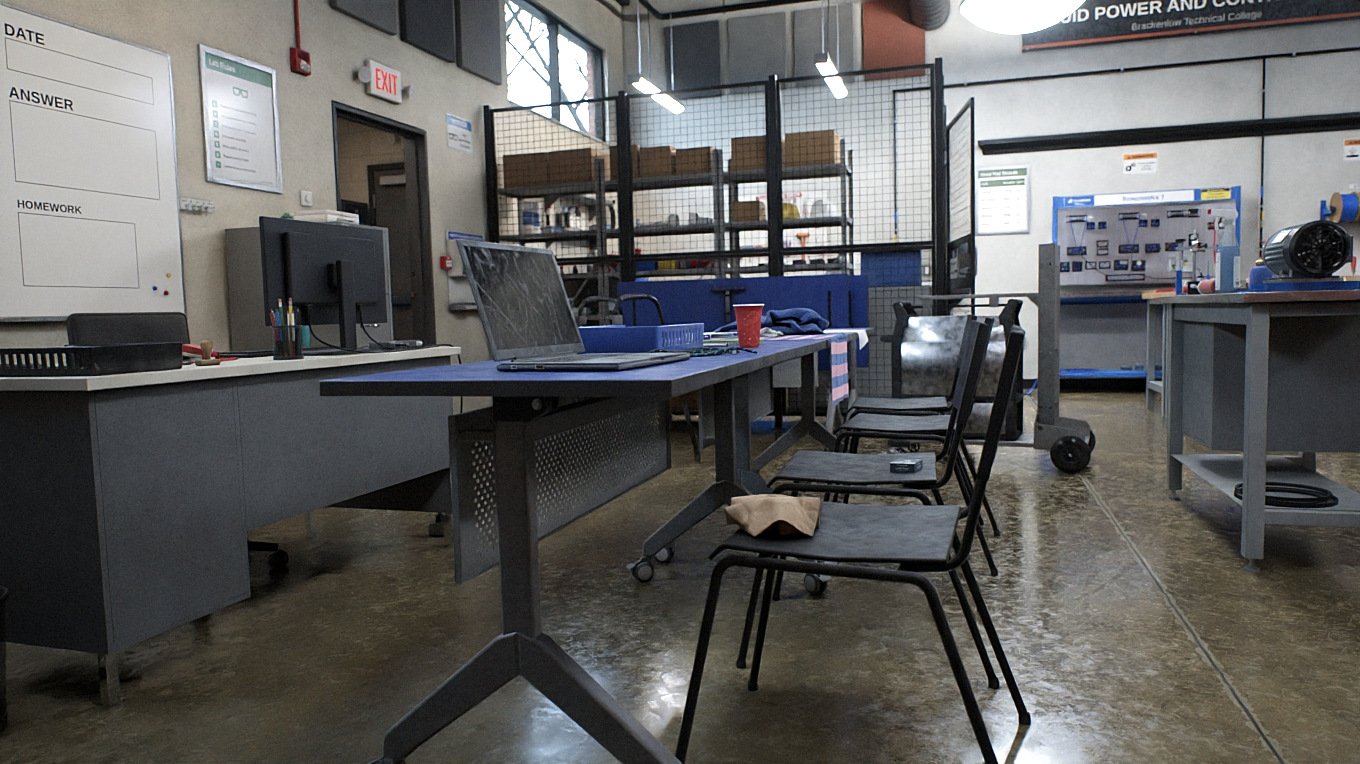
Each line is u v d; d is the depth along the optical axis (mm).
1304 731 1736
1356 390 3163
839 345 2965
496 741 1793
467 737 1813
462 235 6666
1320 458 4656
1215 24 8132
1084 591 2623
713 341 2495
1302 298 2638
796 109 9346
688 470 4819
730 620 2462
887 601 2585
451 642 2349
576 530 3541
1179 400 3762
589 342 2075
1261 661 2079
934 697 1941
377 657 2257
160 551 2105
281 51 4896
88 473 1948
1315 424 3210
